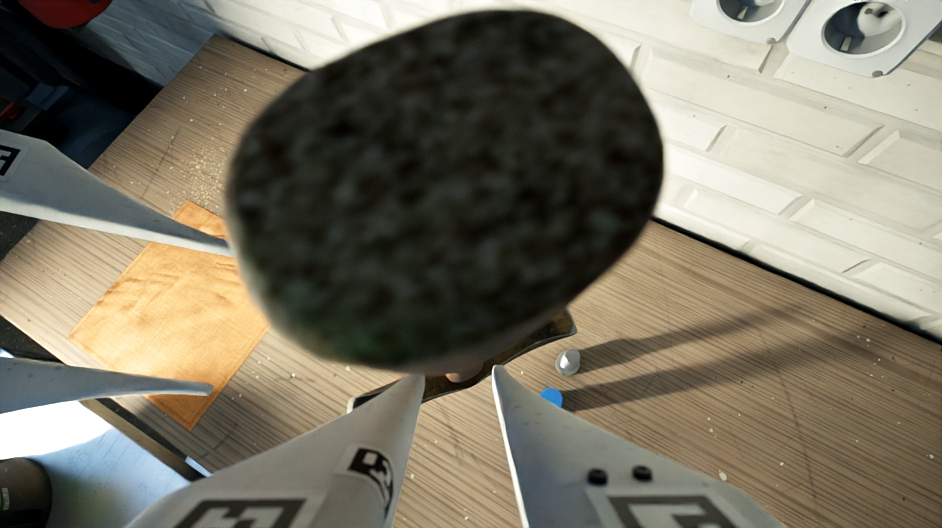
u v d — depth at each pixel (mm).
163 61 1292
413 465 601
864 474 555
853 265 574
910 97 374
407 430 104
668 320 641
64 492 691
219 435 636
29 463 698
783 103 436
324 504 61
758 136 486
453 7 551
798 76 406
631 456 77
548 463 75
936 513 535
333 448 80
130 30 1201
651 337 634
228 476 69
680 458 578
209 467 621
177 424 646
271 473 70
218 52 901
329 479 68
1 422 738
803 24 319
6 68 1299
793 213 556
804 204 535
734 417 589
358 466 73
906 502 541
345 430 89
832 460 563
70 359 695
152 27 1110
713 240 682
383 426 92
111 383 178
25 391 166
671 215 682
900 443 563
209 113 847
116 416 771
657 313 645
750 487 560
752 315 633
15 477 667
